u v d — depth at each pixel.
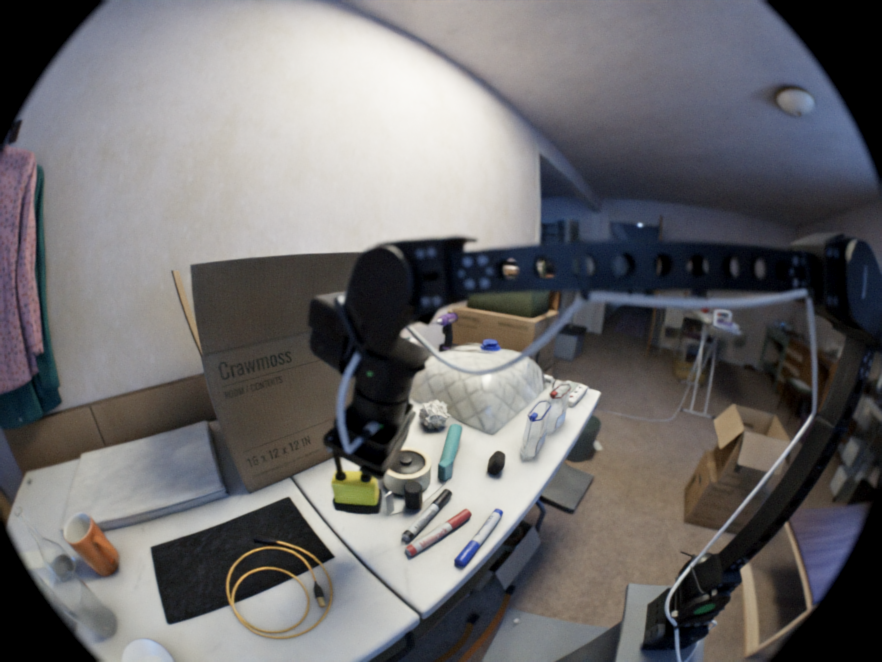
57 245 0.245
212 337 0.356
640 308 7.887
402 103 1.008
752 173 1.219
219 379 0.378
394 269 0.194
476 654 0.505
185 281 0.610
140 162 0.394
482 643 0.547
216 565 0.251
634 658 0.139
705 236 2.900
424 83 1.055
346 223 0.988
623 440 1.662
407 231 1.214
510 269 1.651
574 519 1.089
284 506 0.417
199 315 0.328
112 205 0.368
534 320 1.226
